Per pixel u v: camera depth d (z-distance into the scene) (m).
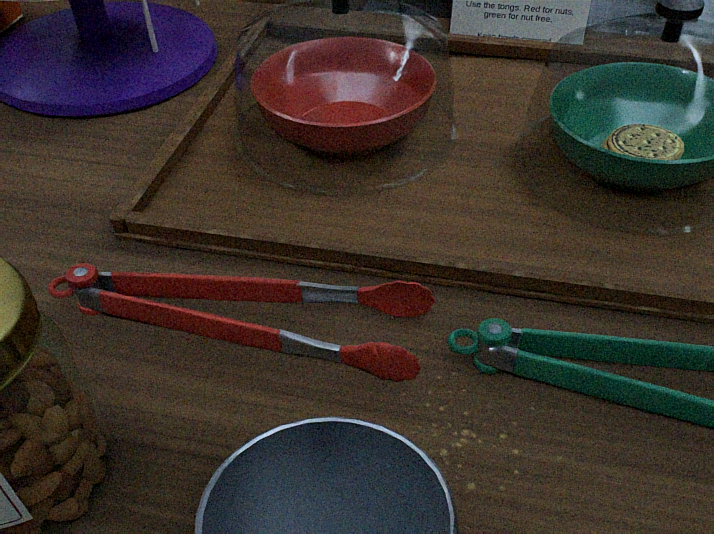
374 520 0.332
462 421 0.388
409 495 0.302
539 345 0.403
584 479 0.364
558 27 0.626
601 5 0.786
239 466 0.285
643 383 0.373
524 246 0.469
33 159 0.553
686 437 0.379
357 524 0.339
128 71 0.610
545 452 0.375
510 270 0.436
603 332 0.428
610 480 0.363
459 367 0.413
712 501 0.355
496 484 0.363
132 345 0.428
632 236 0.474
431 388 0.403
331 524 0.340
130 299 0.420
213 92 0.576
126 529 0.351
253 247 0.467
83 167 0.545
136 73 0.608
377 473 0.307
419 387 0.404
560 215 0.489
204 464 0.374
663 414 0.381
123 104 0.587
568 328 0.430
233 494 0.289
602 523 0.348
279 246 0.461
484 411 0.392
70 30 0.659
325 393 0.402
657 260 0.458
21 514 0.324
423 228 0.483
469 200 0.501
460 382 0.406
